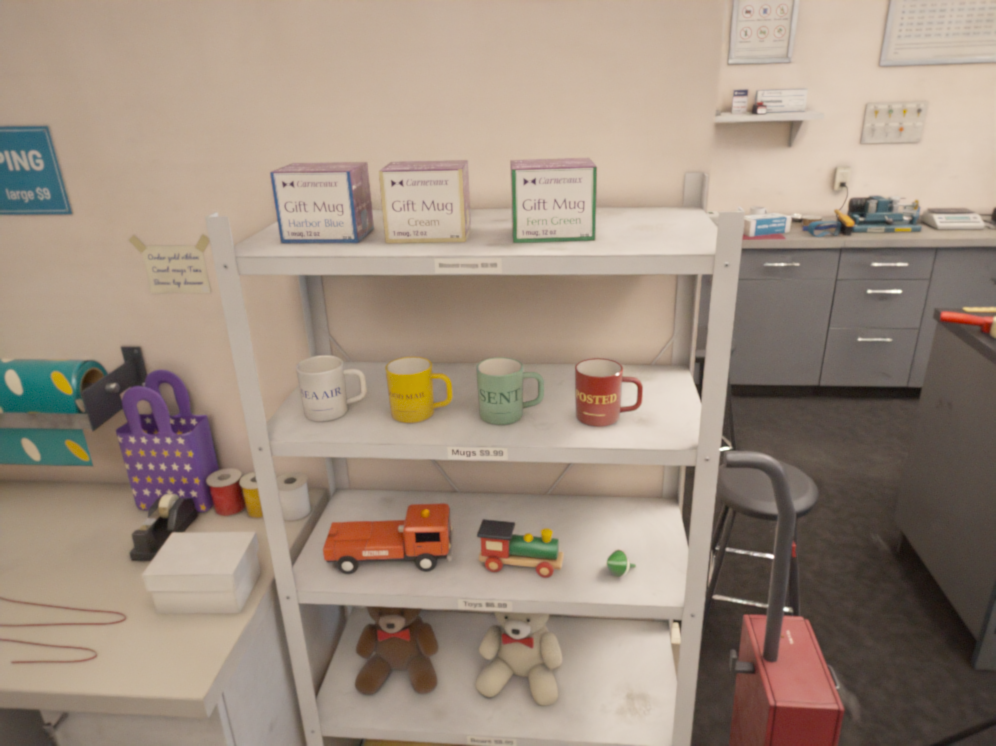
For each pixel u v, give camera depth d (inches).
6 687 46.03
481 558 54.72
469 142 52.56
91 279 59.84
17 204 57.69
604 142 51.68
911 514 105.56
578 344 58.08
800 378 154.67
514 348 58.75
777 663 59.91
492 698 60.85
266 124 53.43
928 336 148.41
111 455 66.85
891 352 150.49
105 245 58.51
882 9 143.65
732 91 152.04
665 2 47.80
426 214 44.19
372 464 64.57
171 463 61.11
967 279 143.10
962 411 92.09
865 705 85.05
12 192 57.32
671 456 45.95
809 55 148.04
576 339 57.92
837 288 146.19
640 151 51.69
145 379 61.86
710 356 42.85
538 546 53.47
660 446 46.09
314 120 52.98
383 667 61.93
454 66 50.59
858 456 135.65
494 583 53.43
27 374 57.31
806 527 116.29
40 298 61.00
